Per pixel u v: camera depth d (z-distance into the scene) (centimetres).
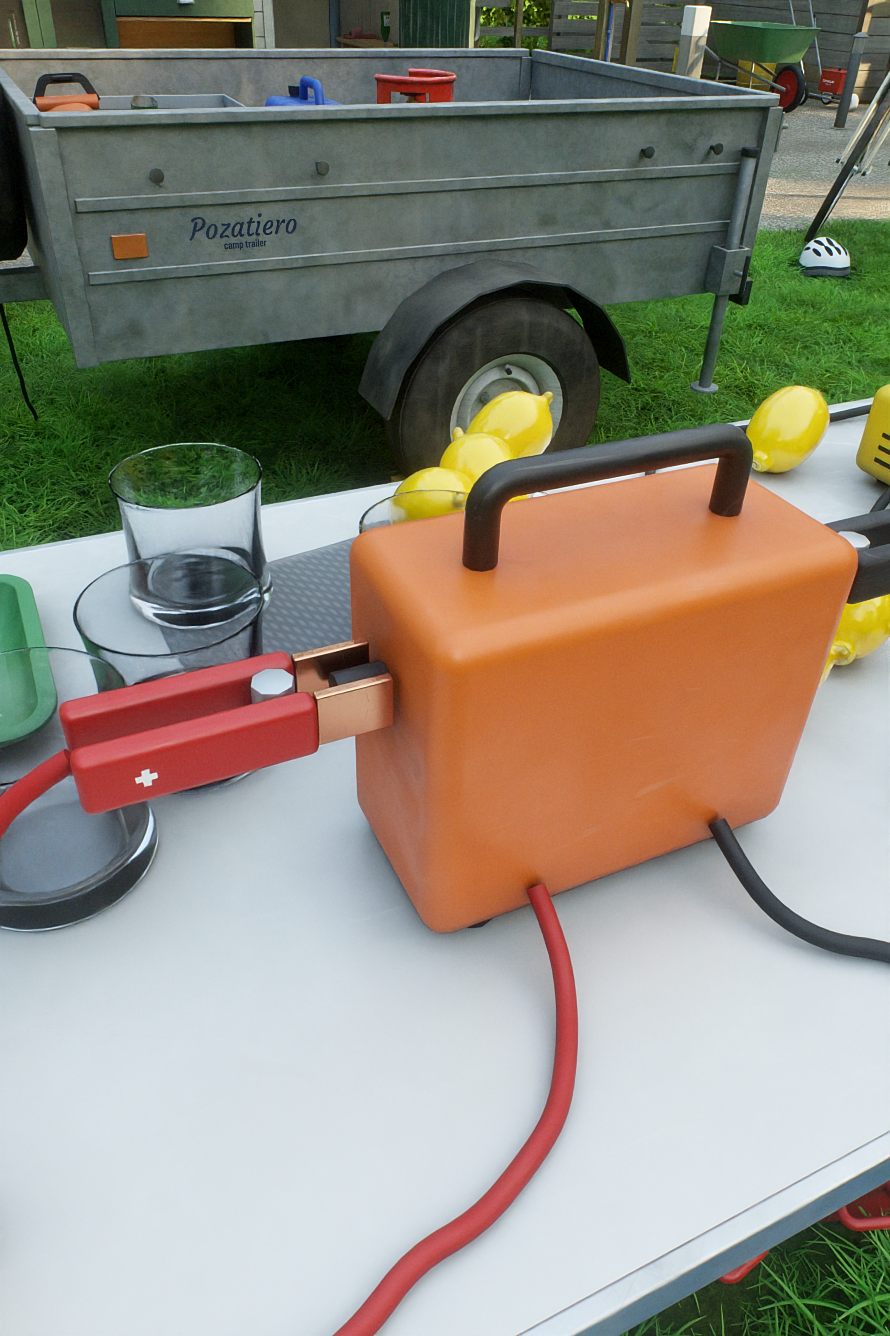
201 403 268.8
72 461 235.9
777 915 44.0
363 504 77.8
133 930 43.7
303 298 189.8
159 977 41.8
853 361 311.3
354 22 840.7
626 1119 37.4
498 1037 40.0
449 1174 35.5
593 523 40.6
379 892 46.0
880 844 49.5
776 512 41.9
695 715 40.9
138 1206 34.2
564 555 38.3
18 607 60.7
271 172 174.6
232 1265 32.8
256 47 644.2
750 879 44.7
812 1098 38.3
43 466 233.5
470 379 200.5
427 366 194.6
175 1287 32.2
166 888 45.7
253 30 596.7
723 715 41.8
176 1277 32.5
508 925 44.6
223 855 47.5
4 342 303.6
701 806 45.2
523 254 204.8
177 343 184.2
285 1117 37.0
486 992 41.7
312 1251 33.2
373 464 238.4
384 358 196.2
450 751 35.8
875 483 84.1
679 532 40.2
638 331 330.6
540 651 34.7
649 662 37.6
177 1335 31.1
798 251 432.5
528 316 196.7
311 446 248.4
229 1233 33.6
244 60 258.7
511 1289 32.5
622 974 42.7
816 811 51.3
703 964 43.3
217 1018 40.3
